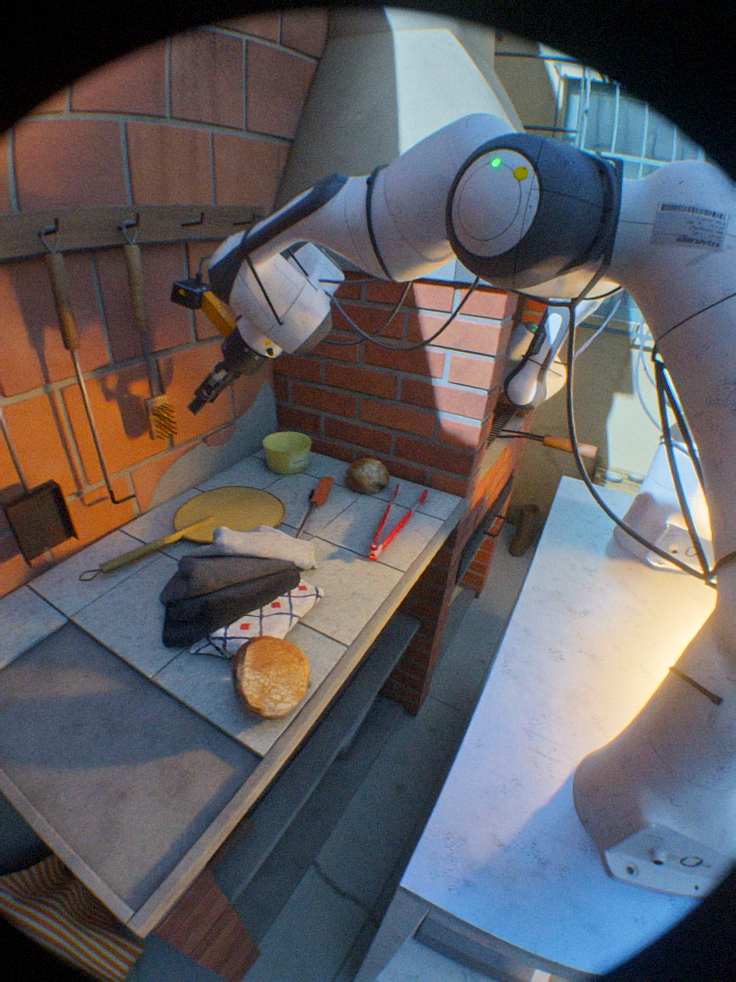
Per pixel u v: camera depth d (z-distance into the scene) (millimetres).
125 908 377
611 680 586
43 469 719
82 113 554
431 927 848
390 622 1278
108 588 742
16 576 733
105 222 636
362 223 418
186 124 709
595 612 694
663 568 780
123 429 832
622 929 343
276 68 802
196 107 704
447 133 339
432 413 973
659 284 261
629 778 387
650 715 373
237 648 609
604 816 409
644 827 359
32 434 684
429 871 400
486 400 896
